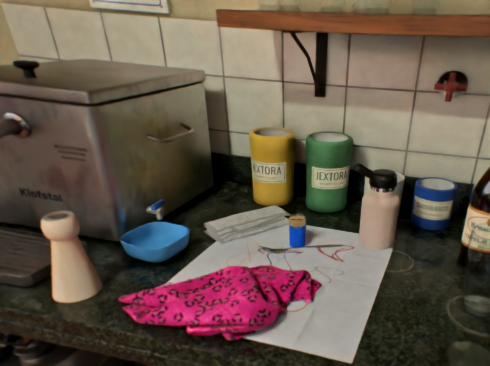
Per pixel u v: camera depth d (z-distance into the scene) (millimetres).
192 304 655
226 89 1101
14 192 874
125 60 1149
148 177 889
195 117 1004
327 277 780
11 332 721
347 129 1054
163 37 1090
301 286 729
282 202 1055
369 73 981
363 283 767
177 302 654
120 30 1116
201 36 1060
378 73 976
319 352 612
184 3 1047
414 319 685
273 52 1025
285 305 698
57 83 764
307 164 1003
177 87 938
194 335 640
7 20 1199
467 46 904
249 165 1167
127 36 1118
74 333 679
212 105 1133
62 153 795
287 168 1022
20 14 1180
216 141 1178
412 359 609
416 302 724
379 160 1065
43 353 1070
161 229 881
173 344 626
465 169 1014
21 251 804
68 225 665
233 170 1189
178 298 665
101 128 760
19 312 692
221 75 1088
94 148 770
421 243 909
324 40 974
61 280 695
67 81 787
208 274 747
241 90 1090
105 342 669
